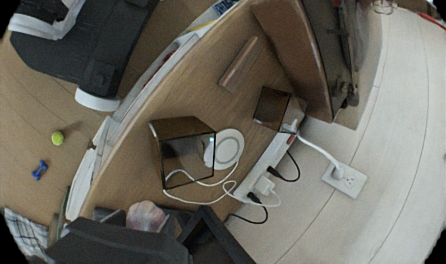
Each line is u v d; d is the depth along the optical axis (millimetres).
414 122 262
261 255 359
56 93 472
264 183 381
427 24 237
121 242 80
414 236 133
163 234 101
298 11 185
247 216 454
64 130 541
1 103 223
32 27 67
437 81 208
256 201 377
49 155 506
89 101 448
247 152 386
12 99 290
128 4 409
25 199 390
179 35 666
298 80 335
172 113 249
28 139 405
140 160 242
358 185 309
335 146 408
